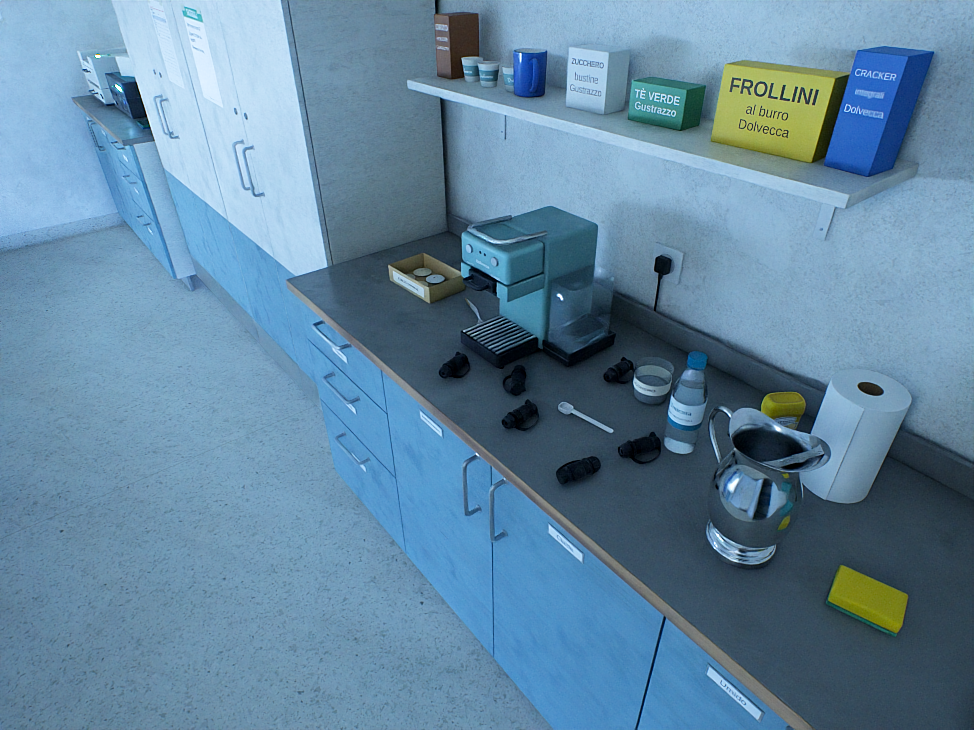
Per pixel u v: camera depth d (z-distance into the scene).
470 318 1.642
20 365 3.074
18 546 2.149
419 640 1.851
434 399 1.352
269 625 1.895
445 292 1.728
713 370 1.437
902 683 0.830
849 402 0.999
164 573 2.053
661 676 1.066
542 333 1.471
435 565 1.795
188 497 2.335
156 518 2.250
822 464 0.843
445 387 1.388
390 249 2.014
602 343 1.482
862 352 1.206
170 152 3.050
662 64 1.319
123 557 2.108
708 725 1.009
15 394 2.876
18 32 3.783
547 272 1.381
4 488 2.379
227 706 1.694
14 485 2.392
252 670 1.778
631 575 0.978
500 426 1.275
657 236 1.496
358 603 1.956
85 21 3.958
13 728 1.650
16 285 3.798
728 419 1.289
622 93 1.324
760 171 0.987
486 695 1.715
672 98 1.183
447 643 1.843
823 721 0.790
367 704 1.696
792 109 1.009
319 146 1.753
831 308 1.223
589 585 1.146
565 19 1.476
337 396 1.946
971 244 1.002
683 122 1.191
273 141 1.912
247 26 1.748
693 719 1.037
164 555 2.114
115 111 3.701
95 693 1.726
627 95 1.417
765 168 0.999
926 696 0.816
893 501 1.099
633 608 1.058
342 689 1.731
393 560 2.091
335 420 2.061
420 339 1.556
